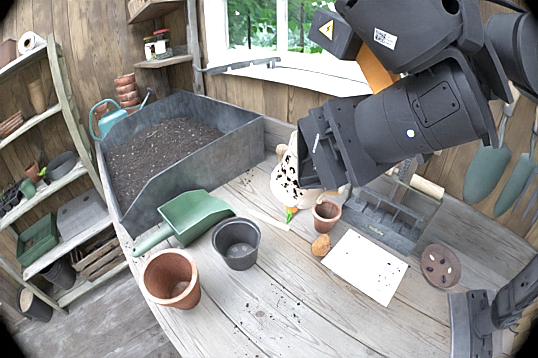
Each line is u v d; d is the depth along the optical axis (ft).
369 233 1.543
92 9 2.135
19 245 1.944
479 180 0.835
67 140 2.898
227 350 0.909
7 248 1.872
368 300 1.124
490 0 0.166
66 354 1.743
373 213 1.524
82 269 2.946
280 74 1.897
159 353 2.577
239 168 2.189
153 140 2.592
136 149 2.579
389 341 0.865
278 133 2.363
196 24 2.451
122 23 2.768
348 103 0.537
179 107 3.372
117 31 2.783
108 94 3.269
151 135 2.675
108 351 2.282
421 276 1.188
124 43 3.025
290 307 1.142
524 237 0.749
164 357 2.532
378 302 1.100
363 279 1.255
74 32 2.110
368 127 0.489
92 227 3.013
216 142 1.827
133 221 1.476
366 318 1.025
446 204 1.278
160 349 2.650
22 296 1.826
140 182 2.079
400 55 0.298
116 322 2.880
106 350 2.283
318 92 1.831
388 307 1.057
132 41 3.129
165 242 1.531
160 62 2.374
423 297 1.051
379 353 0.824
